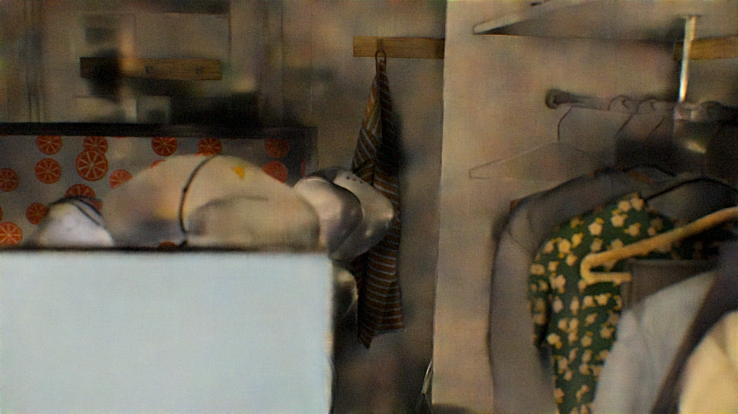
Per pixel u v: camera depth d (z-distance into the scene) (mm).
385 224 1441
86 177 1671
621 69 1650
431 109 2454
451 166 1663
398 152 2472
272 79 2384
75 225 983
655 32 1392
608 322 1018
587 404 1046
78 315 455
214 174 856
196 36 2439
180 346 464
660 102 1116
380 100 2362
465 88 1633
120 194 883
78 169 1666
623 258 992
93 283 452
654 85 1662
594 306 1011
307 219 834
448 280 1711
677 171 1666
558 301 982
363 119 2365
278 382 474
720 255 637
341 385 2610
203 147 1681
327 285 465
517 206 1176
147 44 2430
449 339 1738
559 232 981
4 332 453
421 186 2499
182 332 462
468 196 1678
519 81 1638
